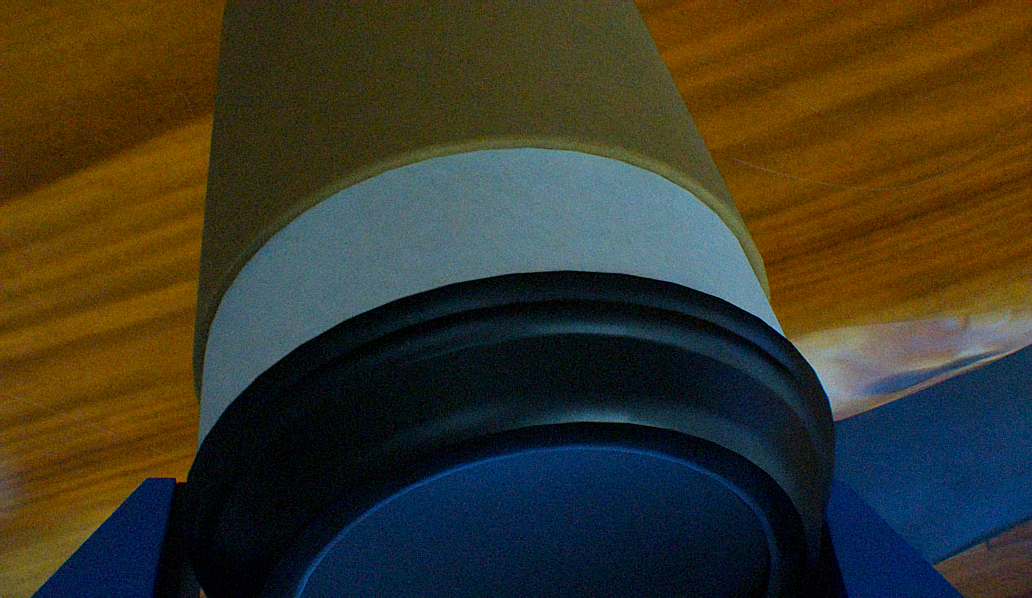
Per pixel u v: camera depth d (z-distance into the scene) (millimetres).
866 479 1093
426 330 198
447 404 195
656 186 219
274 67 238
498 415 195
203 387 225
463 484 202
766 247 540
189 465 579
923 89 508
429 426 195
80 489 583
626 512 209
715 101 506
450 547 208
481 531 207
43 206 512
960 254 548
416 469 196
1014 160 527
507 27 231
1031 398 1060
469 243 205
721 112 509
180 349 549
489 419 195
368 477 196
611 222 210
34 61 481
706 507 210
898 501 1107
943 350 576
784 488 207
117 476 580
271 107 233
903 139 519
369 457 196
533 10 235
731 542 215
